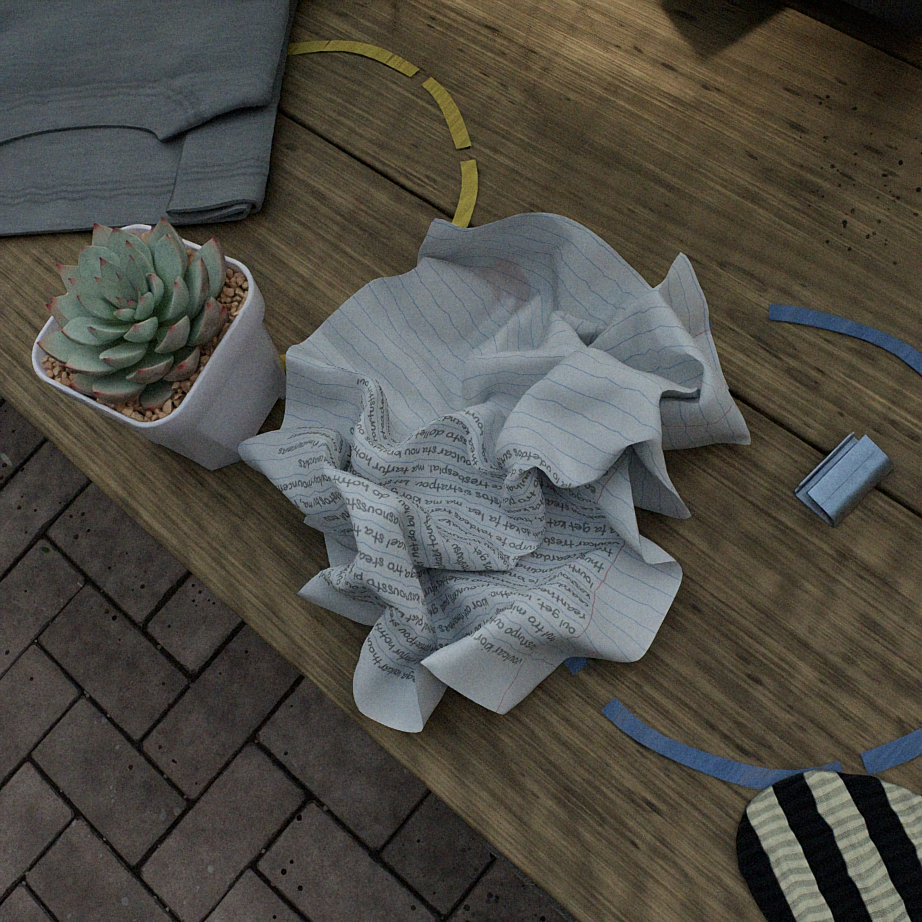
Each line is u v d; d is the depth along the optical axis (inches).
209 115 17.60
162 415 13.19
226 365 13.64
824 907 11.92
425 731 13.75
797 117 16.24
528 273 15.59
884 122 15.93
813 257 15.28
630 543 13.09
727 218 15.79
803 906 11.97
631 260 15.81
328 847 43.96
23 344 17.32
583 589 13.34
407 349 15.04
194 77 17.91
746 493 14.15
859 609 13.31
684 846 12.65
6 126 18.85
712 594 13.73
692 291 13.93
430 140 17.35
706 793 12.83
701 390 12.77
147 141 18.22
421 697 12.77
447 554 12.95
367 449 13.50
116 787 46.63
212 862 44.61
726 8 17.31
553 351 13.60
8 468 53.96
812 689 13.06
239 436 15.20
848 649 13.15
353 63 18.31
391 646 12.91
